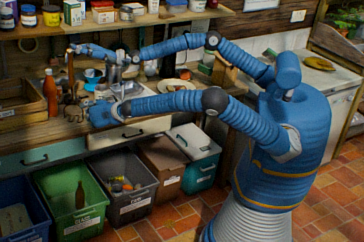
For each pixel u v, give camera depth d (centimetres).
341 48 345.1
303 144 195.6
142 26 265.5
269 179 206.0
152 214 295.5
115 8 254.3
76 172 293.9
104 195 264.6
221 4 298.6
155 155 293.3
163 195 299.6
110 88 246.9
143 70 283.9
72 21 221.2
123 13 234.7
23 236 233.8
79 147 228.8
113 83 258.5
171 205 304.9
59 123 221.1
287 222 237.3
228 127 313.9
